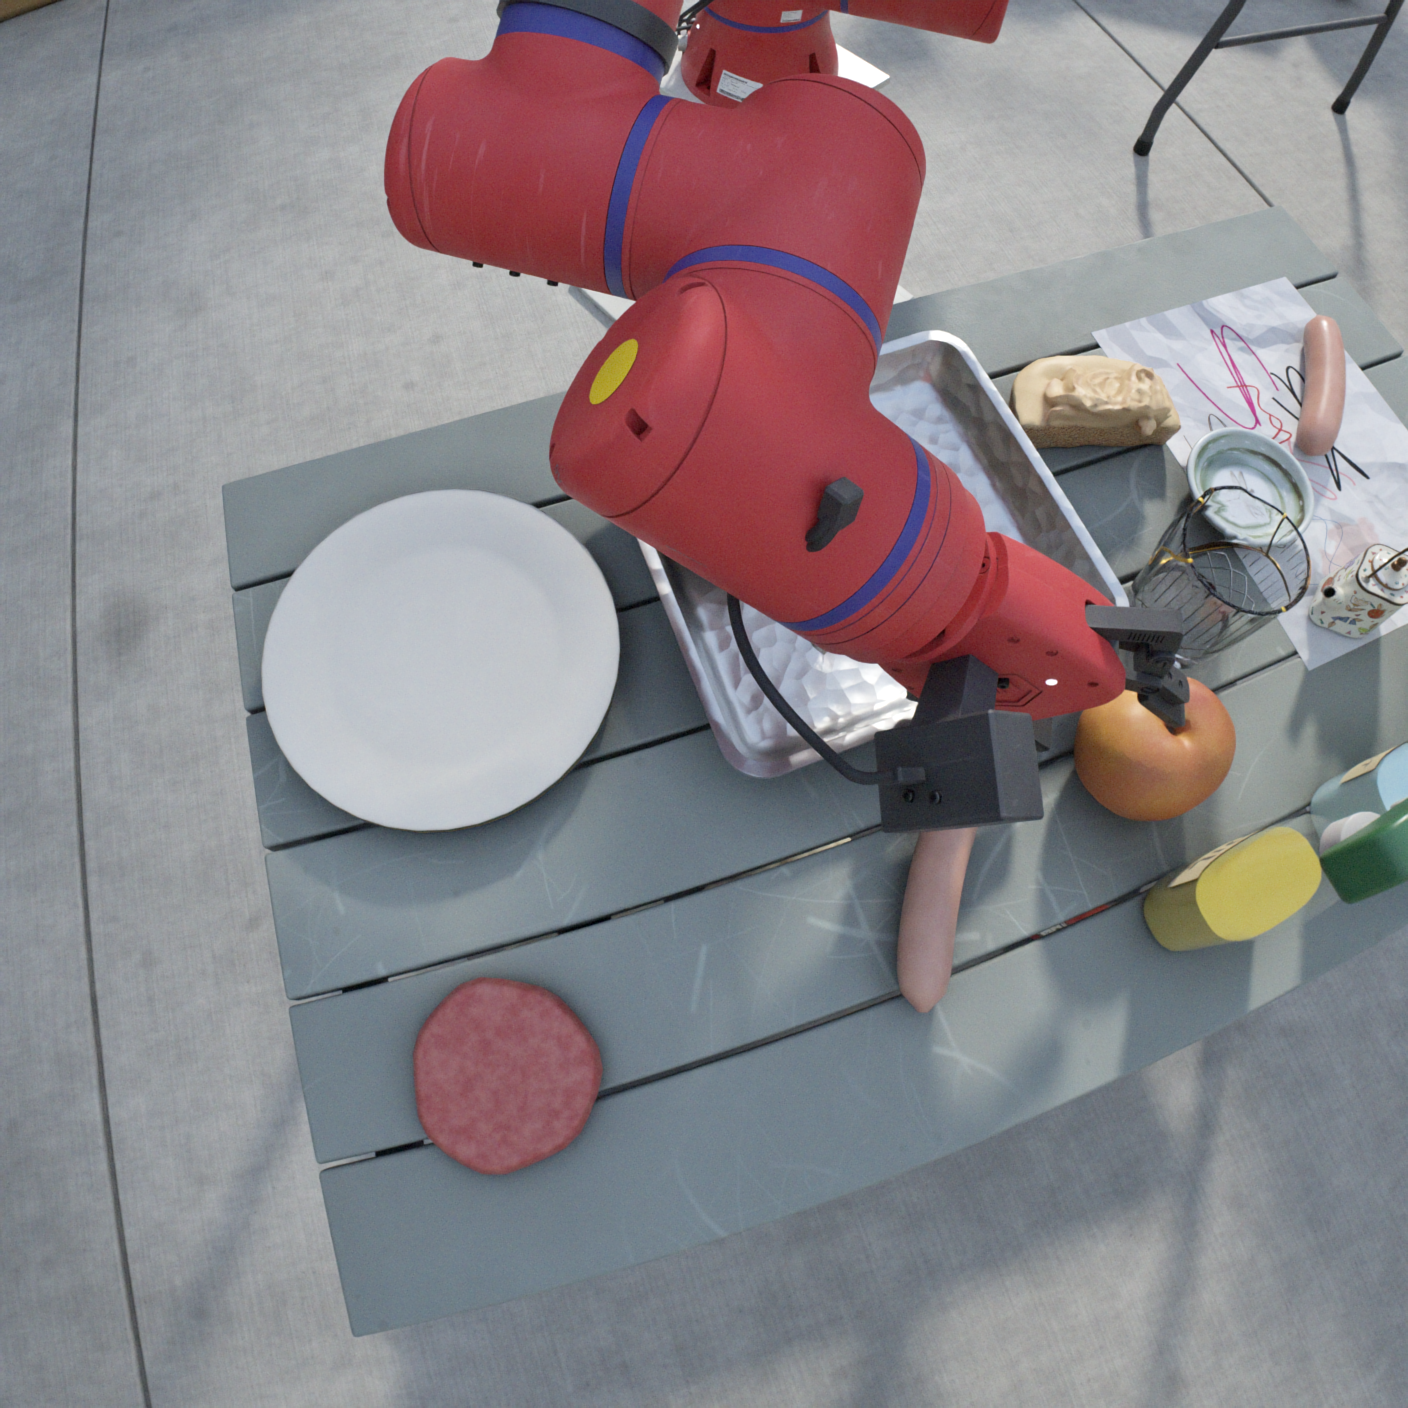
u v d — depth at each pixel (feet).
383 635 2.005
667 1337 2.732
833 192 1.310
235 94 6.391
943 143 5.753
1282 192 5.450
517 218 1.447
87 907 3.612
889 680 1.932
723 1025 1.606
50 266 5.593
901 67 6.177
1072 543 1.962
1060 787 1.796
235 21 6.906
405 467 2.276
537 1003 1.591
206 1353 2.710
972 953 1.643
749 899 1.725
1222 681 1.883
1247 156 5.632
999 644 1.367
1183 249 2.539
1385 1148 2.815
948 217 5.408
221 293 5.369
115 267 5.545
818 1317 2.739
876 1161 1.464
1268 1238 2.714
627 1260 1.401
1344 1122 2.888
